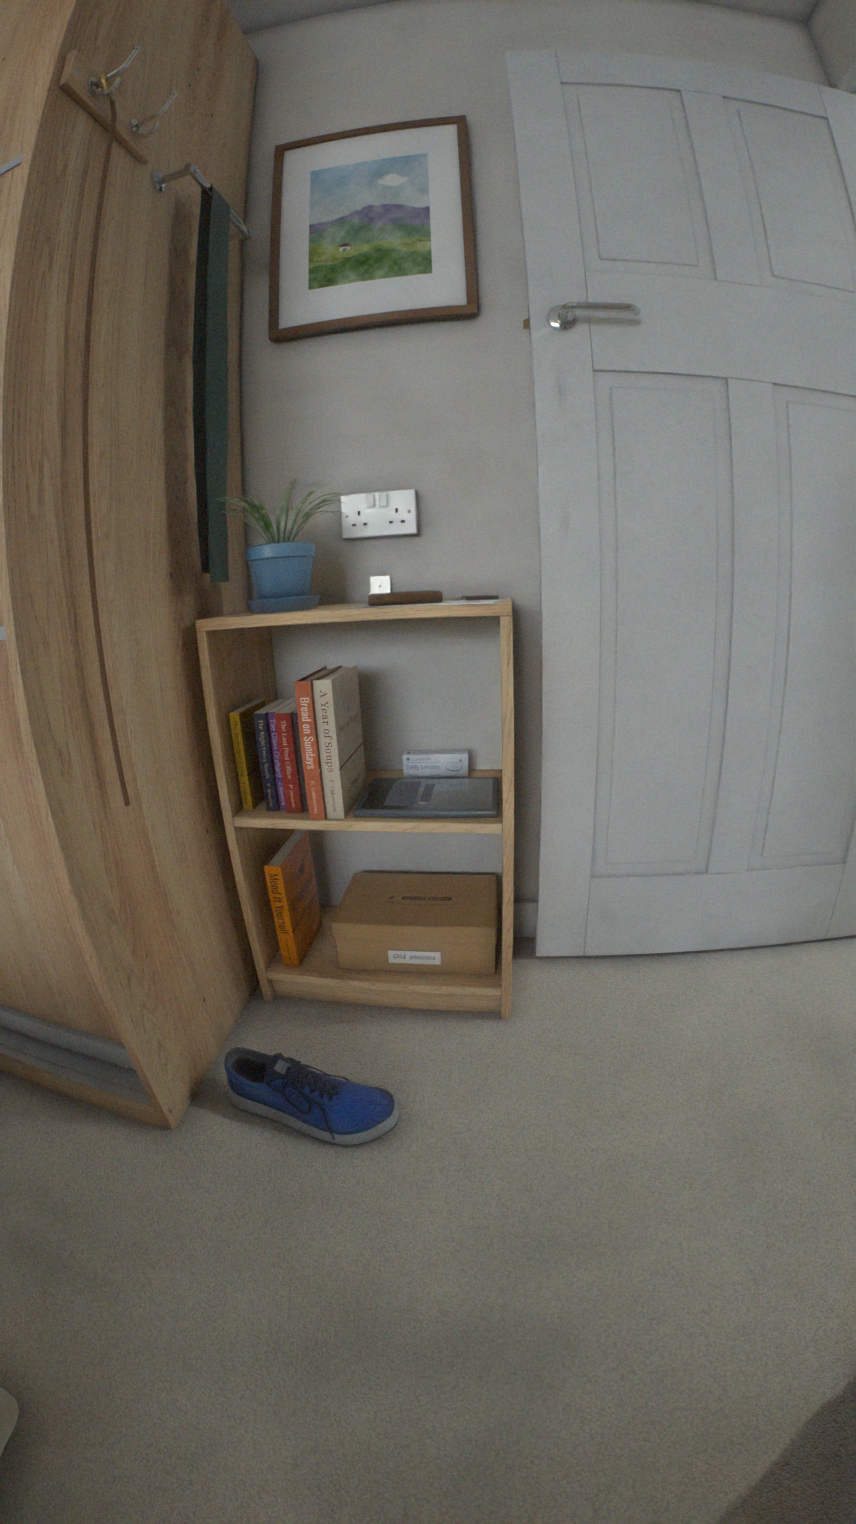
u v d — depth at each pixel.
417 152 0.791
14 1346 0.304
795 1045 0.811
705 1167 0.618
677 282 0.769
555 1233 0.554
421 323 0.925
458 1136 0.726
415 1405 0.337
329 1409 0.326
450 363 0.943
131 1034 0.653
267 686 1.082
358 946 1.010
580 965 1.122
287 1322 0.429
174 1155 0.658
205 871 0.908
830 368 0.773
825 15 0.475
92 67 0.339
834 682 0.934
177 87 0.525
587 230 0.764
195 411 0.740
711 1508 0.179
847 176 0.633
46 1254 0.445
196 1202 0.584
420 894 1.091
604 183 0.726
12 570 0.487
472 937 0.979
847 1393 0.253
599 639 0.963
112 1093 0.700
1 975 0.751
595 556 0.925
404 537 1.045
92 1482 0.180
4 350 0.414
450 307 0.886
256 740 0.977
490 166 0.807
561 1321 0.431
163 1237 0.519
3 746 0.616
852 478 0.828
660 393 0.837
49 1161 0.595
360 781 1.015
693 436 0.851
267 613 0.863
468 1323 0.438
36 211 0.385
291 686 1.124
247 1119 0.745
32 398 0.472
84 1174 0.590
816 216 0.682
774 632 0.922
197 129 0.621
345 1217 0.587
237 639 0.950
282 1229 0.560
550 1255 0.523
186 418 0.803
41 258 0.420
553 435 0.876
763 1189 0.559
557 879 1.096
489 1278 0.497
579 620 0.958
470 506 1.017
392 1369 0.380
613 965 1.111
